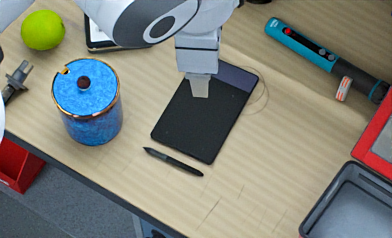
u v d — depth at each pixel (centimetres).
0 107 96.5
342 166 145.2
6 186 229.1
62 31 160.8
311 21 164.8
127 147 155.1
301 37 160.0
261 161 153.3
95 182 152.7
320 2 166.5
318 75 160.0
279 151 154.0
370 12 165.3
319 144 154.4
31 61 162.7
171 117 156.4
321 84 159.3
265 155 153.8
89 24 162.6
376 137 144.2
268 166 152.9
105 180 152.6
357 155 144.8
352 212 148.5
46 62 162.6
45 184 229.1
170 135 155.0
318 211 146.1
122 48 162.4
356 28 163.9
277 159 153.4
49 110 158.5
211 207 150.1
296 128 155.8
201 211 149.8
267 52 162.3
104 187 152.2
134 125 156.8
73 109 145.8
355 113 156.7
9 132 156.9
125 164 153.7
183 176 152.5
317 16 165.2
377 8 165.6
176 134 155.0
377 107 157.1
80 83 145.6
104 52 162.9
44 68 162.1
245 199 150.5
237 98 157.6
